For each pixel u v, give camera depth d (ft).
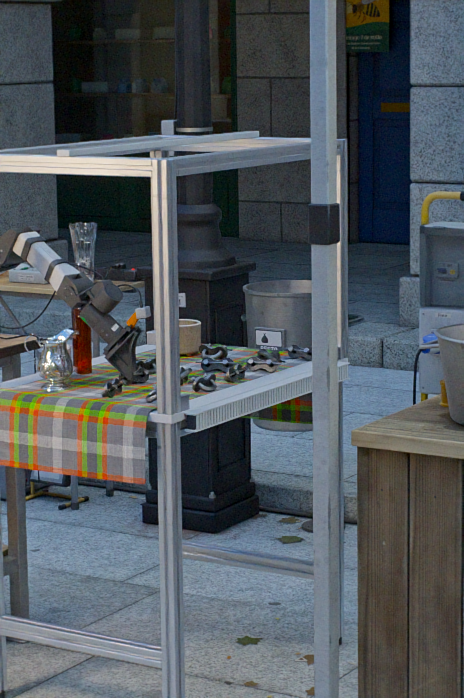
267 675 15.521
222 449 20.059
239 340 20.194
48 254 14.928
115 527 20.284
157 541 19.704
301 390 15.044
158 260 13.420
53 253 14.970
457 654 11.679
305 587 17.992
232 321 20.033
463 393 11.709
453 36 27.965
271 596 17.720
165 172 13.267
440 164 28.410
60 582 18.270
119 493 21.792
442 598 11.673
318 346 11.729
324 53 11.381
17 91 33.549
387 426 11.854
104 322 14.672
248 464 20.577
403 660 11.896
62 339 14.664
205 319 19.645
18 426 14.294
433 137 28.402
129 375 14.648
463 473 11.483
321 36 11.374
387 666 11.967
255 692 15.130
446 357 11.815
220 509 20.099
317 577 12.004
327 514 11.888
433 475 11.571
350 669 15.639
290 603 17.493
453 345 11.685
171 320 13.471
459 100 28.076
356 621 16.928
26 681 15.468
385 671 11.981
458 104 28.095
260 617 17.071
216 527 19.950
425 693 11.847
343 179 15.597
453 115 28.167
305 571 16.317
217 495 20.043
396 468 11.704
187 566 18.763
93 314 14.671
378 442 11.665
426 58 28.259
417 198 28.708
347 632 16.608
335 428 11.856
